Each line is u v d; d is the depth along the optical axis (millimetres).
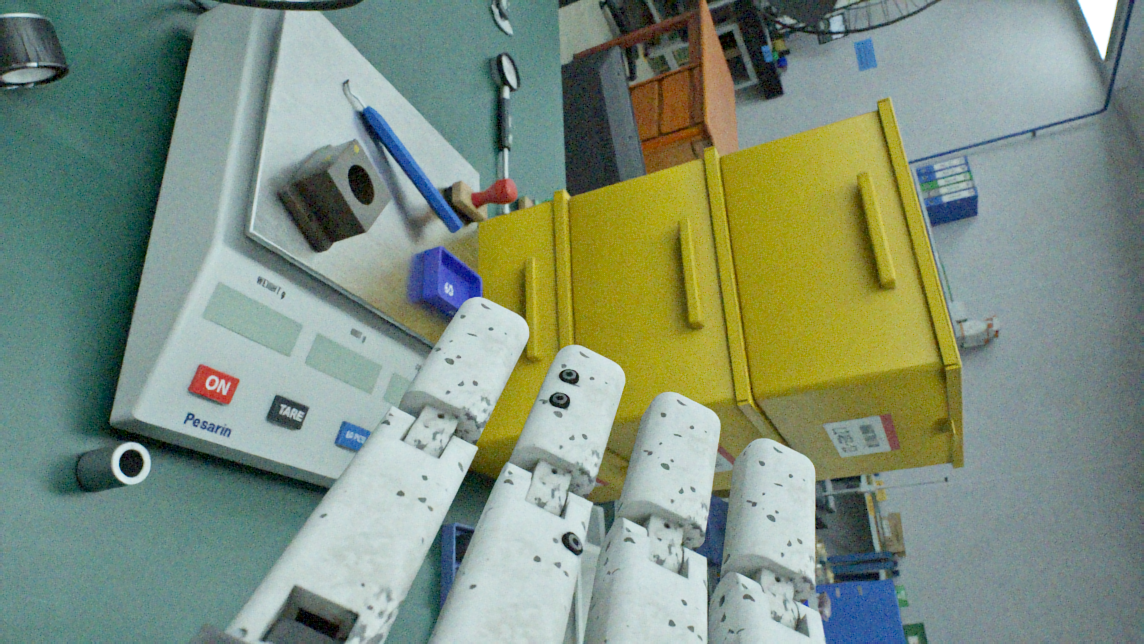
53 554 432
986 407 4760
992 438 4684
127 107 539
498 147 1097
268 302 523
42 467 436
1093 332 4662
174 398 476
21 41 435
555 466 125
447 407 123
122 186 522
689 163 780
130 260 516
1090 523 4323
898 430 756
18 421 430
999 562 4437
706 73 3472
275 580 84
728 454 820
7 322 436
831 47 6186
